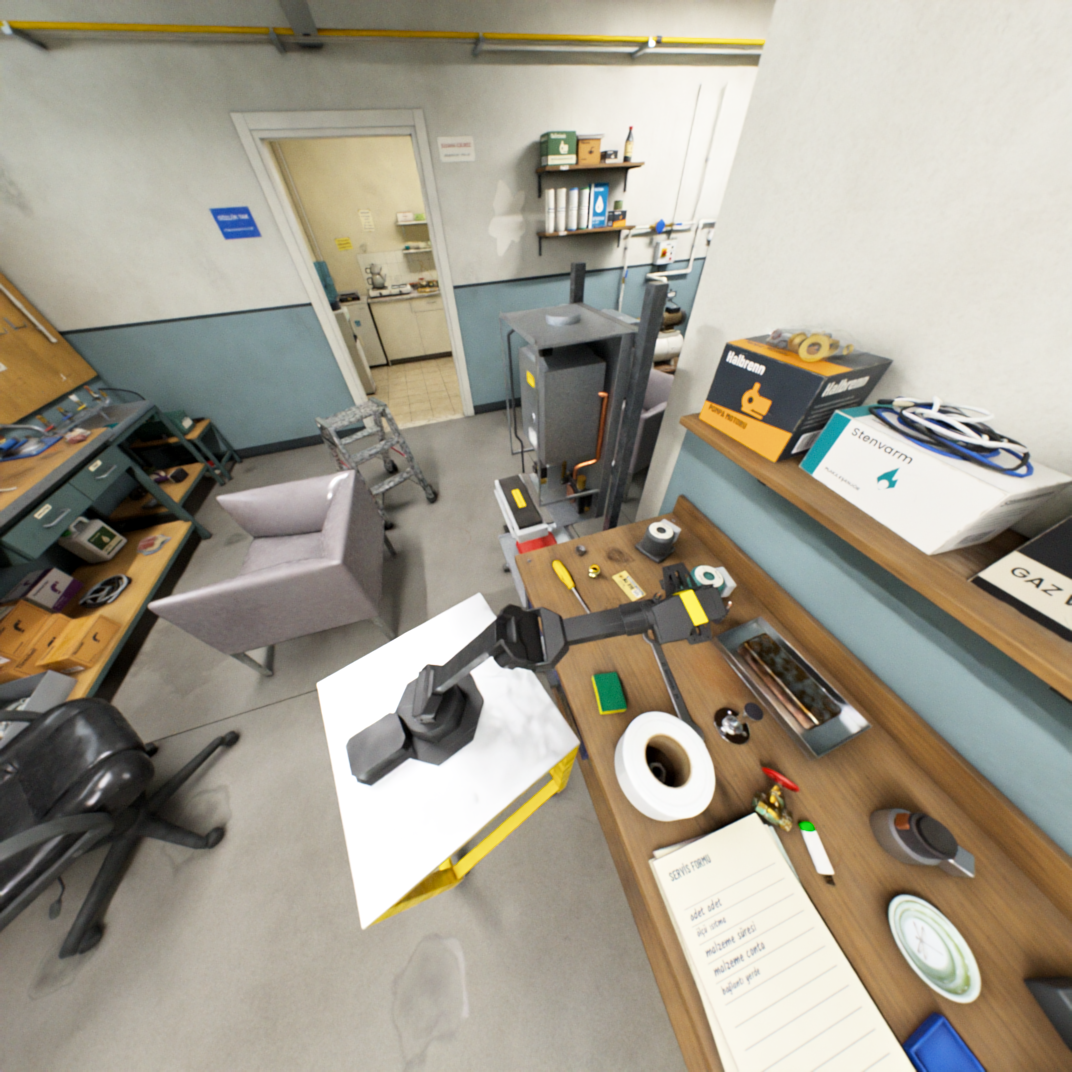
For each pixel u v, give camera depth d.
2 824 0.936
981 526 0.409
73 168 1.937
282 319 2.674
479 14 2.001
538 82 2.247
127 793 0.988
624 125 2.516
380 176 4.079
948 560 0.434
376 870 0.593
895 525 0.470
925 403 0.455
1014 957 0.476
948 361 0.486
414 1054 0.918
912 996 0.458
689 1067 0.801
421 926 1.081
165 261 2.282
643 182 2.782
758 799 0.609
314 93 2.012
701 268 3.398
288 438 3.298
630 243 3.055
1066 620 0.348
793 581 0.813
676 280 3.403
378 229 4.387
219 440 3.124
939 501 0.420
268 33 1.739
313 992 1.000
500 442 3.263
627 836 0.587
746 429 0.639
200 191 2.129
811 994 0.451
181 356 2.640
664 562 1.019
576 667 0.804
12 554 1.406
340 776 0.695
